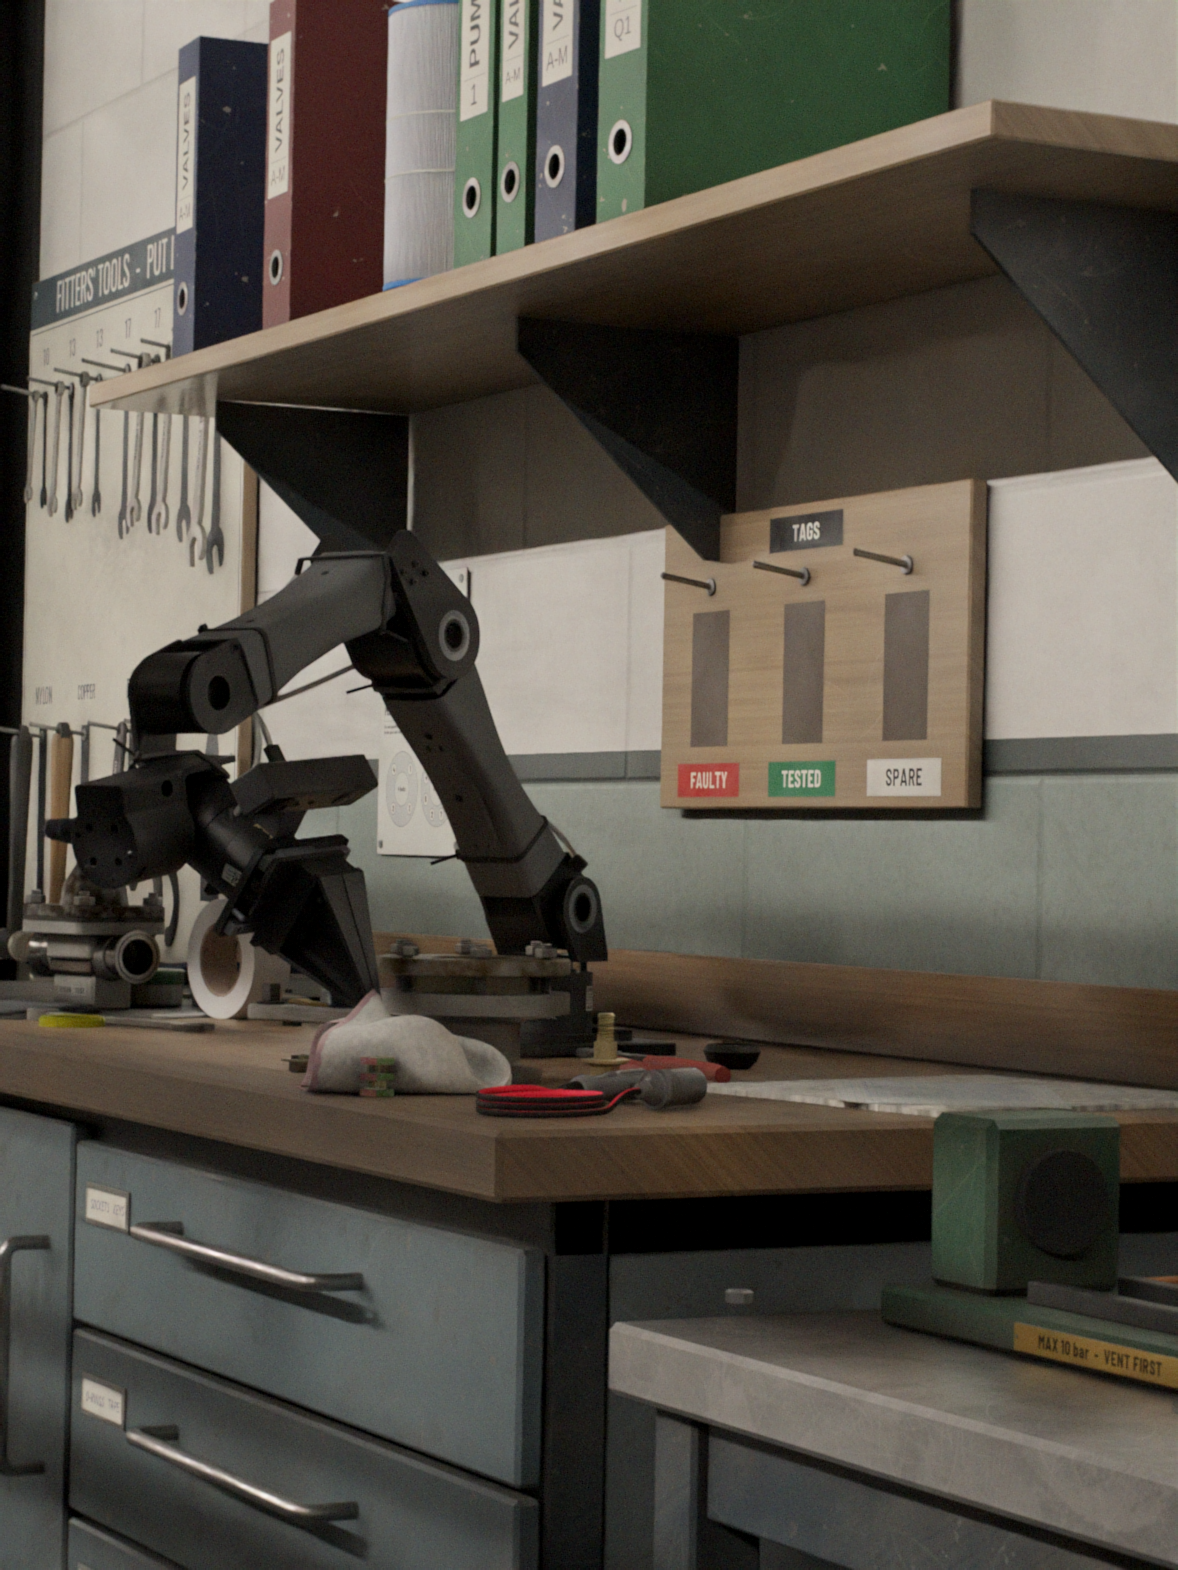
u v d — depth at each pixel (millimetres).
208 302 3500
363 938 2367
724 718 3103
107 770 4503
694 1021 3087
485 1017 2380
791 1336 1912
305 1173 2404
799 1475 1825
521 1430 2065
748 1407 1817
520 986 2741
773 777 3025
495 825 2671
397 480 3742
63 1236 2777
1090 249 2450
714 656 3121
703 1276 2126
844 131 2764
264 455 3671
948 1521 1701
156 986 3405
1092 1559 1597
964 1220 1939
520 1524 2064
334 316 3163
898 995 2796
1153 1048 2499
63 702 4660
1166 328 2480
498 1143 2019
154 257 4396
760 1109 2224
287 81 3307
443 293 2959
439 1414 2158
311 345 3237
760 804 3044
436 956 2454
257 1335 2418
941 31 2813
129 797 2332
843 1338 1908
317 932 2376
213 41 3503
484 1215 2157
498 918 2735
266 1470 2398
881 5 2783
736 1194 2092
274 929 2367
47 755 4712
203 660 2383
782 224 2564
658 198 2676
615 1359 1947
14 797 4706
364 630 2522
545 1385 2078
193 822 2376
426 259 3055
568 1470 2081
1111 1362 1772
